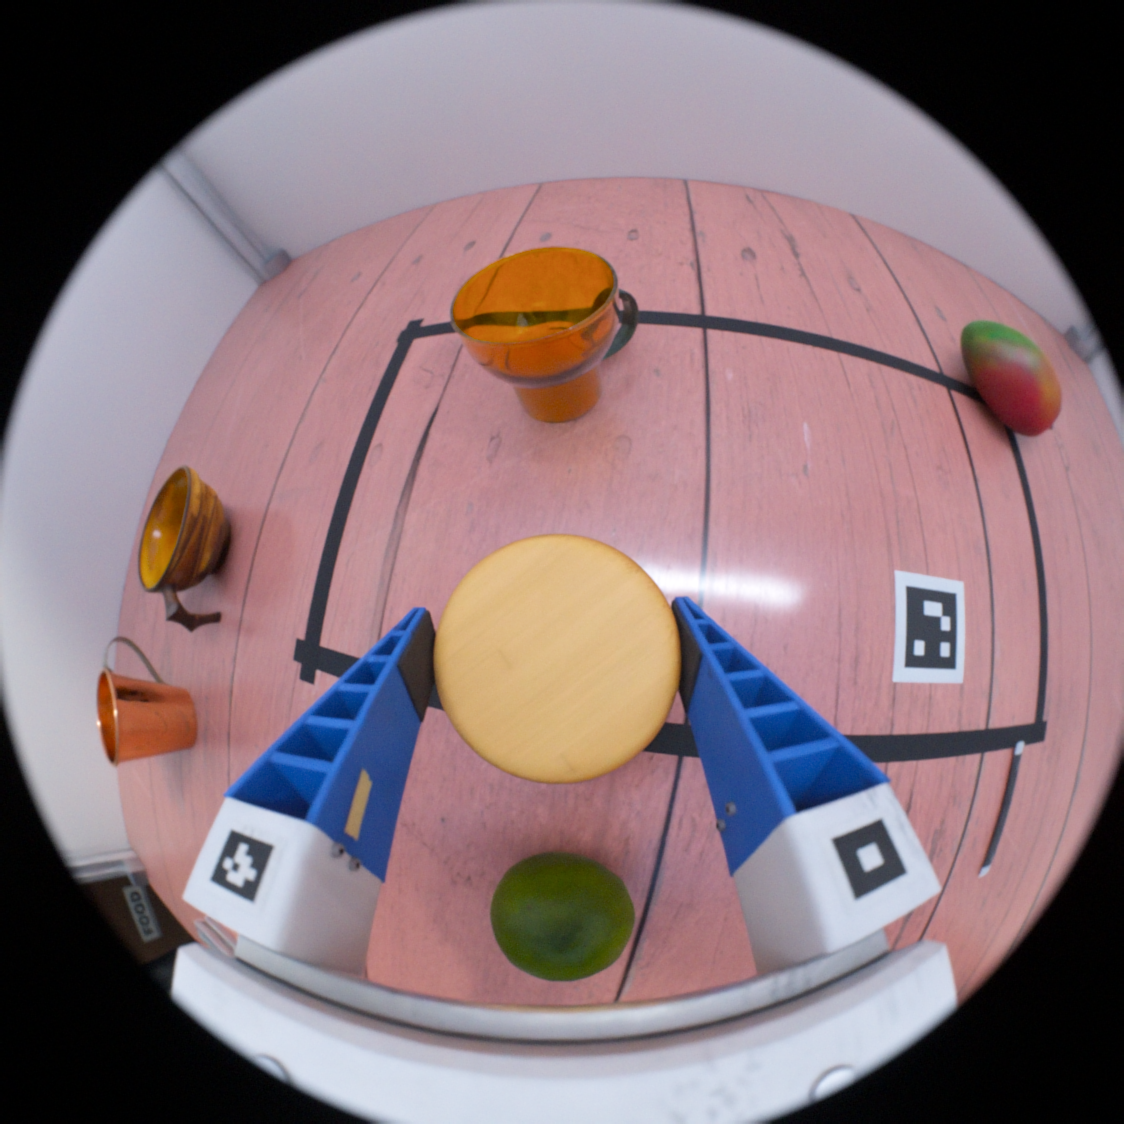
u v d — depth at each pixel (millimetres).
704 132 231
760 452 215
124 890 288
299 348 328
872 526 193
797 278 245
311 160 246
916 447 197
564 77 179
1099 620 119
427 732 209
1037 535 160
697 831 173
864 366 217
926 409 201
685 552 209
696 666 84
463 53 133
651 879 170
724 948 149
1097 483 138
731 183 296
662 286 259
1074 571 141
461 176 331
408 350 284
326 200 329
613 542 217
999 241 146
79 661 229
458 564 229
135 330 238
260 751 224
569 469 232
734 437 220
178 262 253
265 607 250
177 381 355
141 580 205
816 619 189
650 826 178
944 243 221
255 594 255
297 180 273
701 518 212
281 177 255
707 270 259
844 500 200
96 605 269
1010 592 160
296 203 316
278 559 258
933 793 147
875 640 179
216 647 254
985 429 187
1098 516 134
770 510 206
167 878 210
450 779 200
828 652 183
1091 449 145
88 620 253
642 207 298
